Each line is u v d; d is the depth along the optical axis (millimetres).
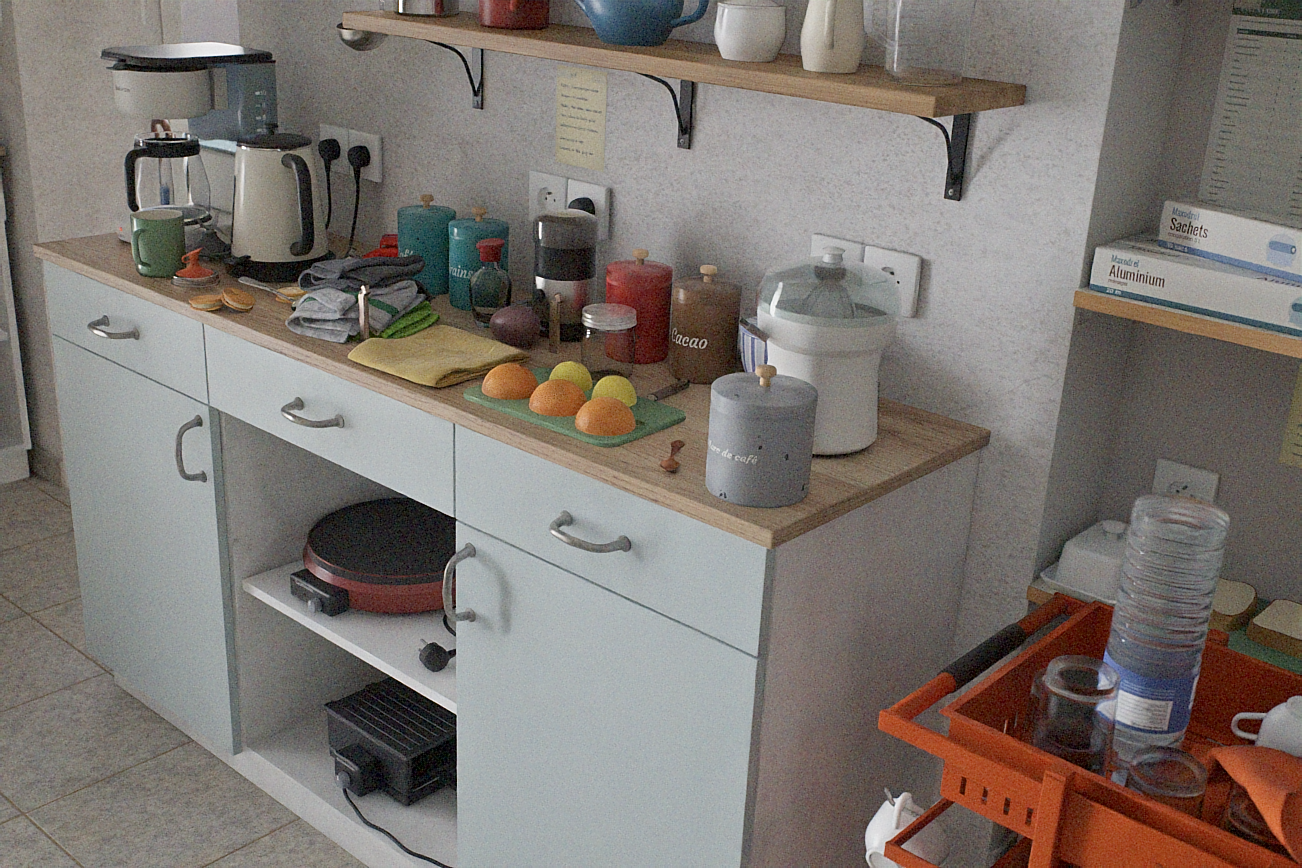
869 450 1716
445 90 2342
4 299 3542
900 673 1830
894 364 1884
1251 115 1677
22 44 3298
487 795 1963
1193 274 1591
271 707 2465
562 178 2196
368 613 2252
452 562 1829
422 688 2063
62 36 3362
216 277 2271
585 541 1639
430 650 2085
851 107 1831
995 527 1841
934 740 1382
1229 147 1702
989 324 1774
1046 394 1745
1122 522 1813
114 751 2600
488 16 2001
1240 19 1658
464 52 2289
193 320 2178
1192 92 1717
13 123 3394
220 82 2448
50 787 2489
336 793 2333
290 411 2059
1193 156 1735
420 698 2418
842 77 1640
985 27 1681
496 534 1808
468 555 1843
